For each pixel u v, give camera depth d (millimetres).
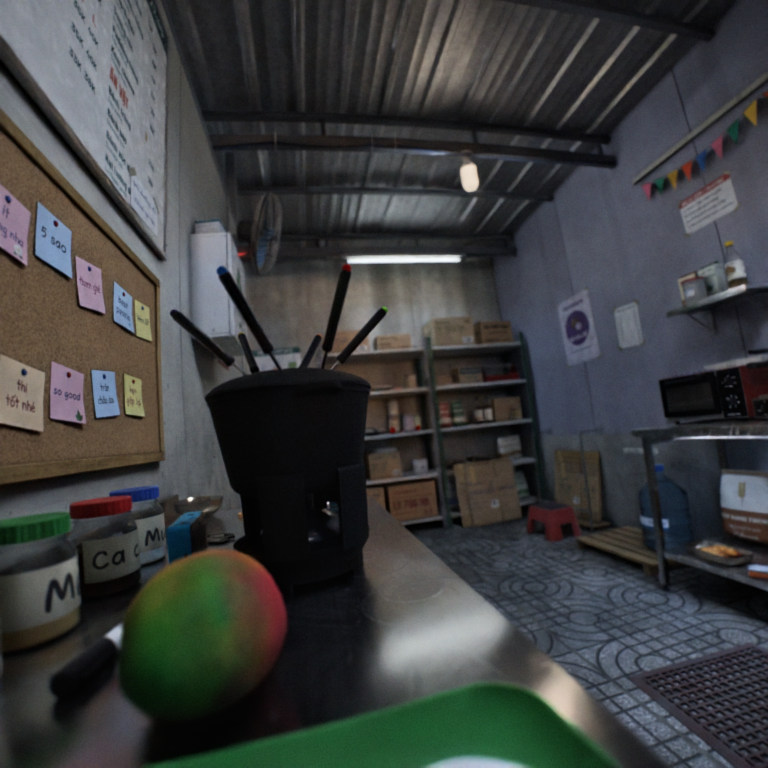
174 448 948
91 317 577
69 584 319
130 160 748
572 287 3106
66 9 522
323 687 223
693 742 925
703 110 1890
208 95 1949
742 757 850
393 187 2972
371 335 4031
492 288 4351
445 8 1650
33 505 429
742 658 1207
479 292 4315
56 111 492
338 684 225
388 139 2211
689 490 2197
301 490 373
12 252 404
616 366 2716
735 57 1700
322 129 2155
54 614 301
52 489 467
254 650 193
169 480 891
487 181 2985
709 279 1853
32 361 434
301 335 3905
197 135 1377
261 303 3876
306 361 550
